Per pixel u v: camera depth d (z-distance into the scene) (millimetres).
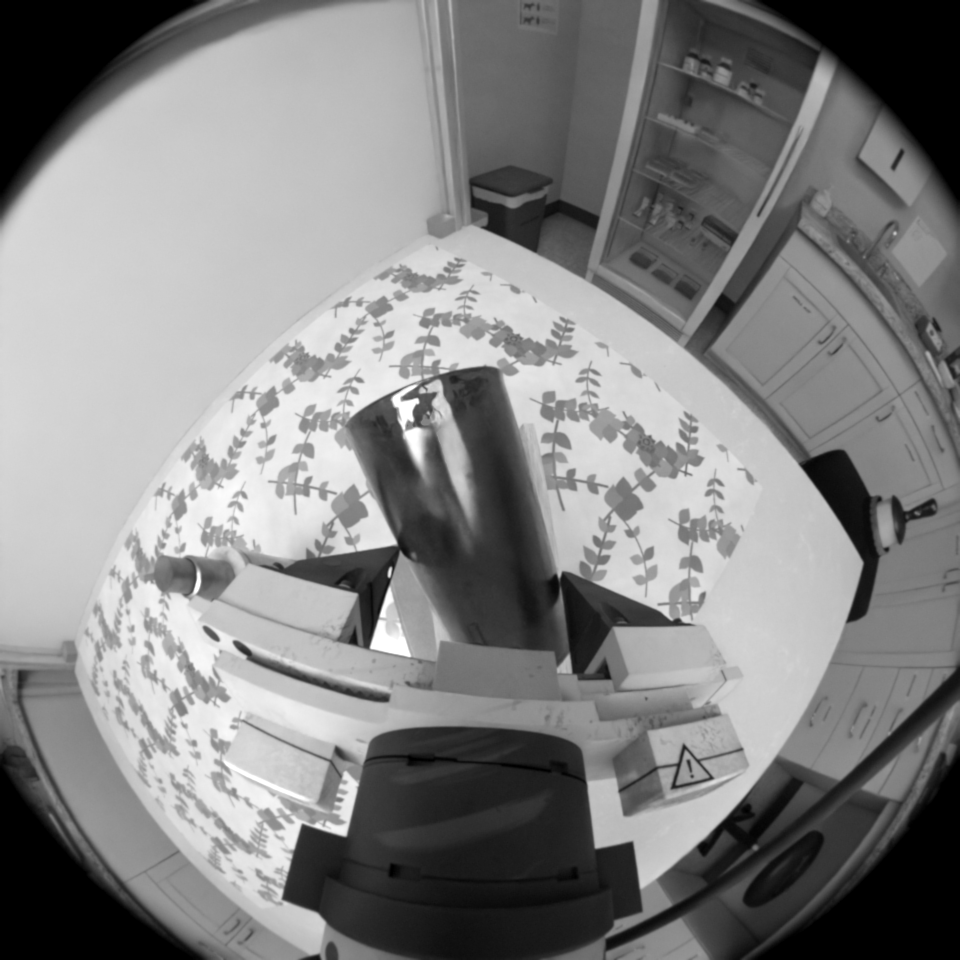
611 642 95
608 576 331
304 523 358
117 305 191
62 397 172
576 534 346
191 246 231
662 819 223
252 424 403
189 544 352
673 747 52
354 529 355
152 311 243
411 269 483
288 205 294
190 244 228
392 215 432
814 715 595
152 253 191
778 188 429
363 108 230
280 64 103
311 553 347
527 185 1051
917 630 313
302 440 391
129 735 236
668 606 316
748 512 343
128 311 210
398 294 463
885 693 319
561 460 372
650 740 55
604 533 345
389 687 67
